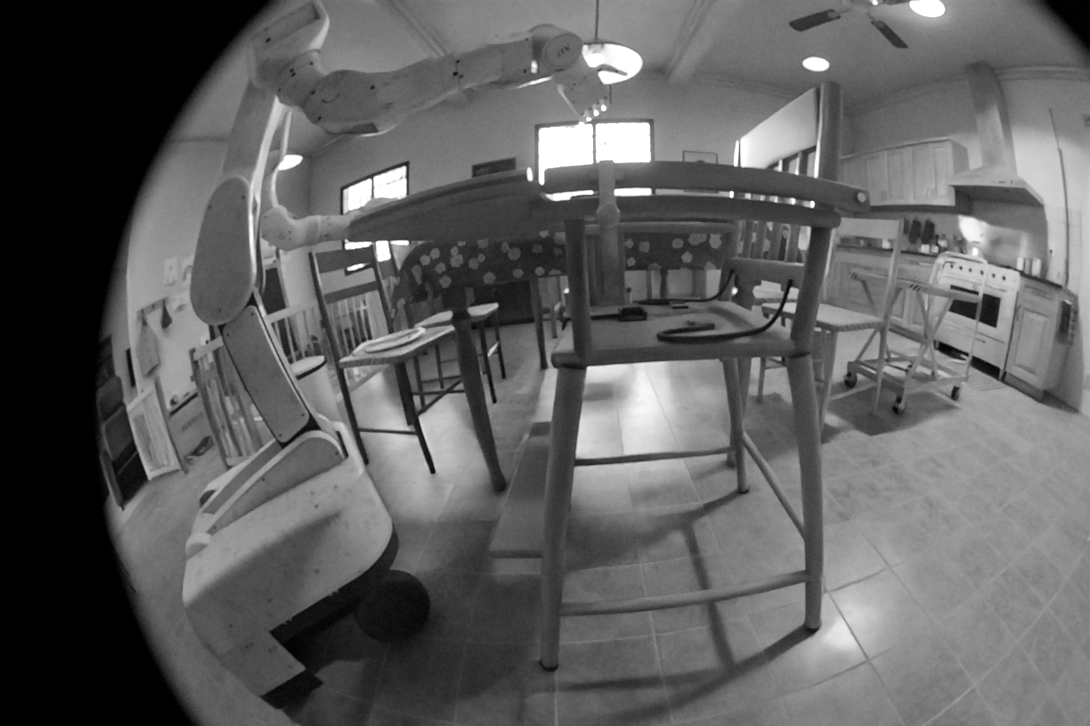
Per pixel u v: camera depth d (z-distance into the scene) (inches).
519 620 24.95
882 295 127.41
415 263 26.23
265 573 10.38
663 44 89.77
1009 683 11.58
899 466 42.89
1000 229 74.56
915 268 105.00
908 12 34.24
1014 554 23.72
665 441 52.27
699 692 19.53
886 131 113.47
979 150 68.44
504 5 49.65
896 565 27.72
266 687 7.22
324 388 40.23
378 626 18.47
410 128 104.65
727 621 25.18
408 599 21.04
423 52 54.56
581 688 19.78
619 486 42.61
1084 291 44.75
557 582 18.40
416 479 42.66
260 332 13.24
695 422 57.54
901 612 22.74
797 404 17.34
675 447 50.66
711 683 20.14
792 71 101.97
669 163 10.84
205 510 10.38
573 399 15.58
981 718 10.41
